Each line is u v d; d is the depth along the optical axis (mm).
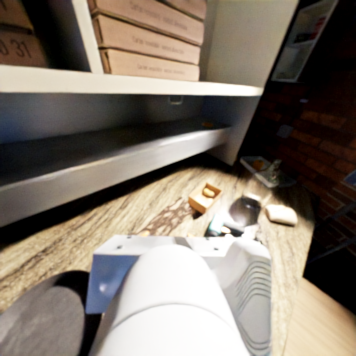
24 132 457
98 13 235
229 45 697
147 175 819
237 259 89
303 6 780
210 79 842
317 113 765
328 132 726
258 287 85
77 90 222
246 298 84
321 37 647
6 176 315
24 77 180
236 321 82
